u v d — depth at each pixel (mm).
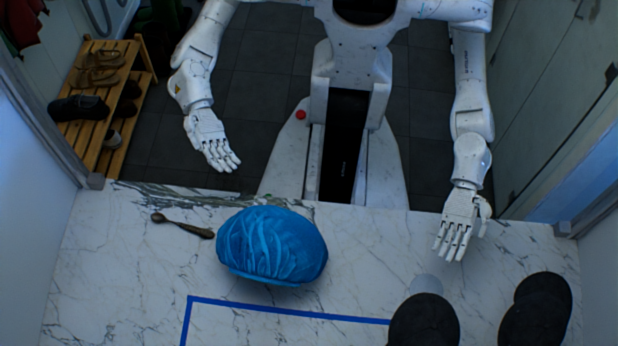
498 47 2127
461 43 1116
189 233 1166
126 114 2072
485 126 1033
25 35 1345
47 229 1061
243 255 968
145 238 1155
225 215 1192
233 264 979
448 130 2234
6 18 1296
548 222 1849
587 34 1255
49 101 1823
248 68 2370
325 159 1411
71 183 1172
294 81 2338
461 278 1132
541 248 1172
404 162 2143
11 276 899
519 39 1855
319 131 1676
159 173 2080
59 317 1047
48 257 1071
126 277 1106
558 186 1439
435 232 1187
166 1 2218
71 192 1176
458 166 1035
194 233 1167
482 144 1014
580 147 1288
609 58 1125
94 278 1100
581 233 1146
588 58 1258
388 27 922
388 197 1639
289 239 979
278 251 964
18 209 924
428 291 1110
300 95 2299
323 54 1113
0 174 842
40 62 1697
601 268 1031
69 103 1748
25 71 1597
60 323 1041
